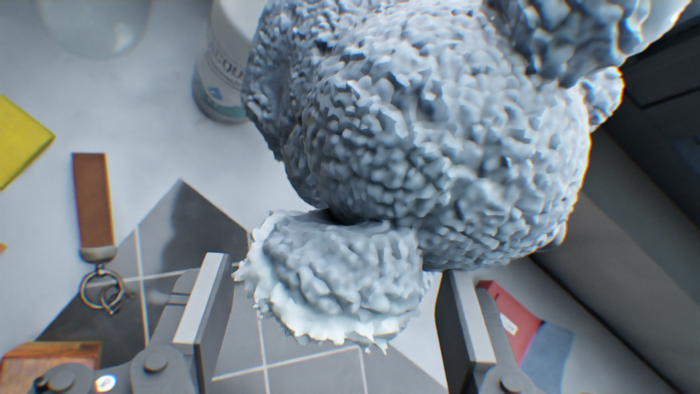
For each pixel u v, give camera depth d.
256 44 0.246
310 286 0.130
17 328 0.436
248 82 0.249
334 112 0.138
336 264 0.132
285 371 0.519
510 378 0.114
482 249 0.135
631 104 0.495
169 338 0.125
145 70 0.510
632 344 0.722
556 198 0.130
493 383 0.115
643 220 0.546
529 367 0.636
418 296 0.139
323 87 0.144
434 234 0.132
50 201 0.460
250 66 0.248
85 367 0.110
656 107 0.481
